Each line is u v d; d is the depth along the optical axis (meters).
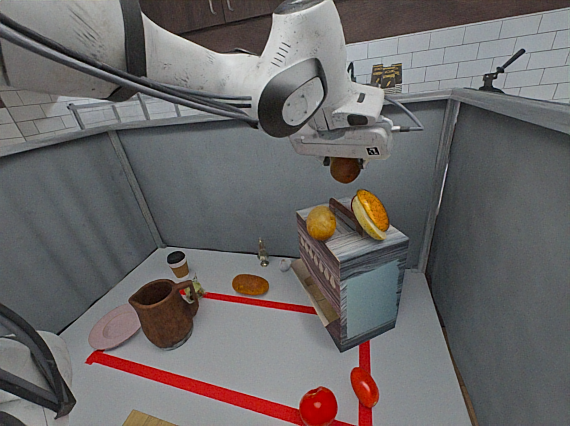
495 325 0.423
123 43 0.195
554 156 0.302
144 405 0.570
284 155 0.786
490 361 0.437
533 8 0.857
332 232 0.520
